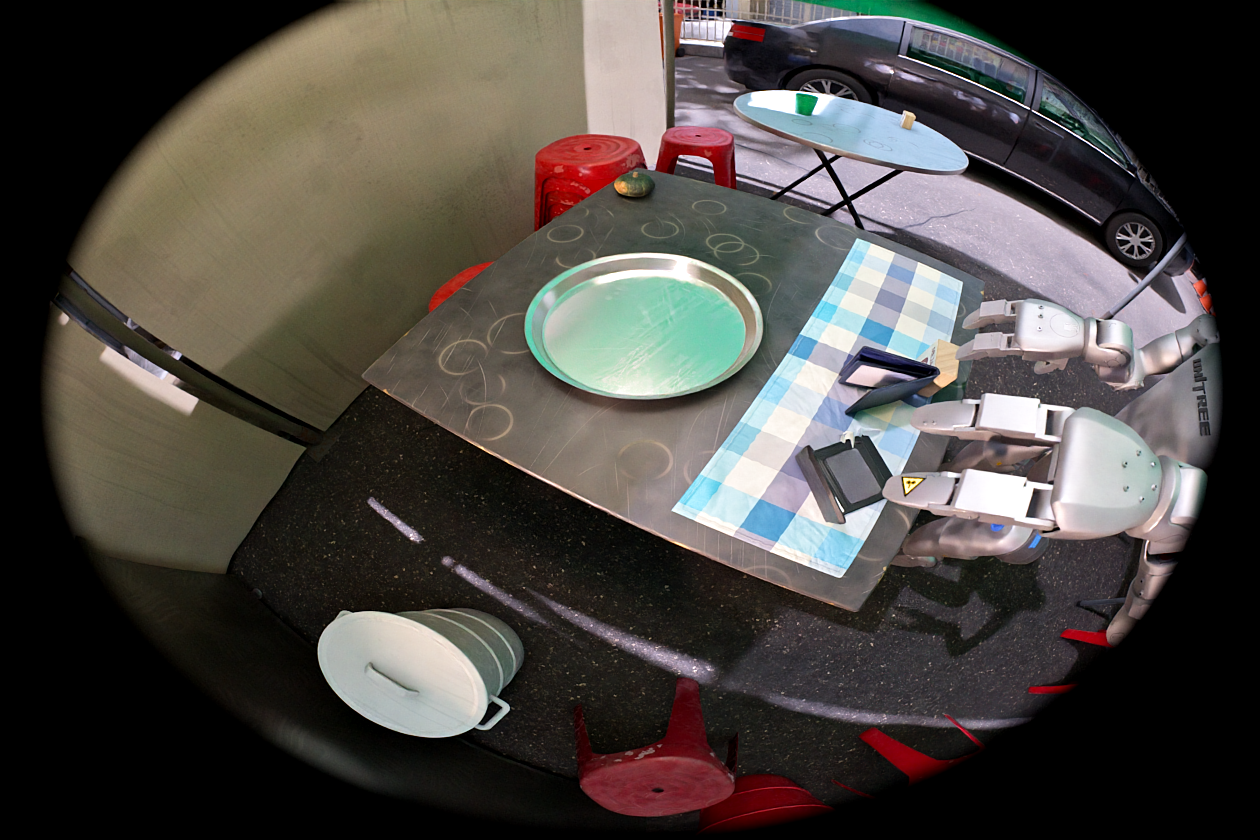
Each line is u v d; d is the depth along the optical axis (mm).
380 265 1149
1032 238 1824
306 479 1252
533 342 571
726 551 455
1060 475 143
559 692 902
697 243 702
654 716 851
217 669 428
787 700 851
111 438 553
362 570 1094
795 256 683
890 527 454
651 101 1607
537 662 956
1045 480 461
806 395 549
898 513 462
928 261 681
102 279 394
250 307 826
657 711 861
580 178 1089
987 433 192
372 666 596
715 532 468
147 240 456
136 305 519
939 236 1770
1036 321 333
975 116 1644
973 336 591
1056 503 137
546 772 716
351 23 414
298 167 698
